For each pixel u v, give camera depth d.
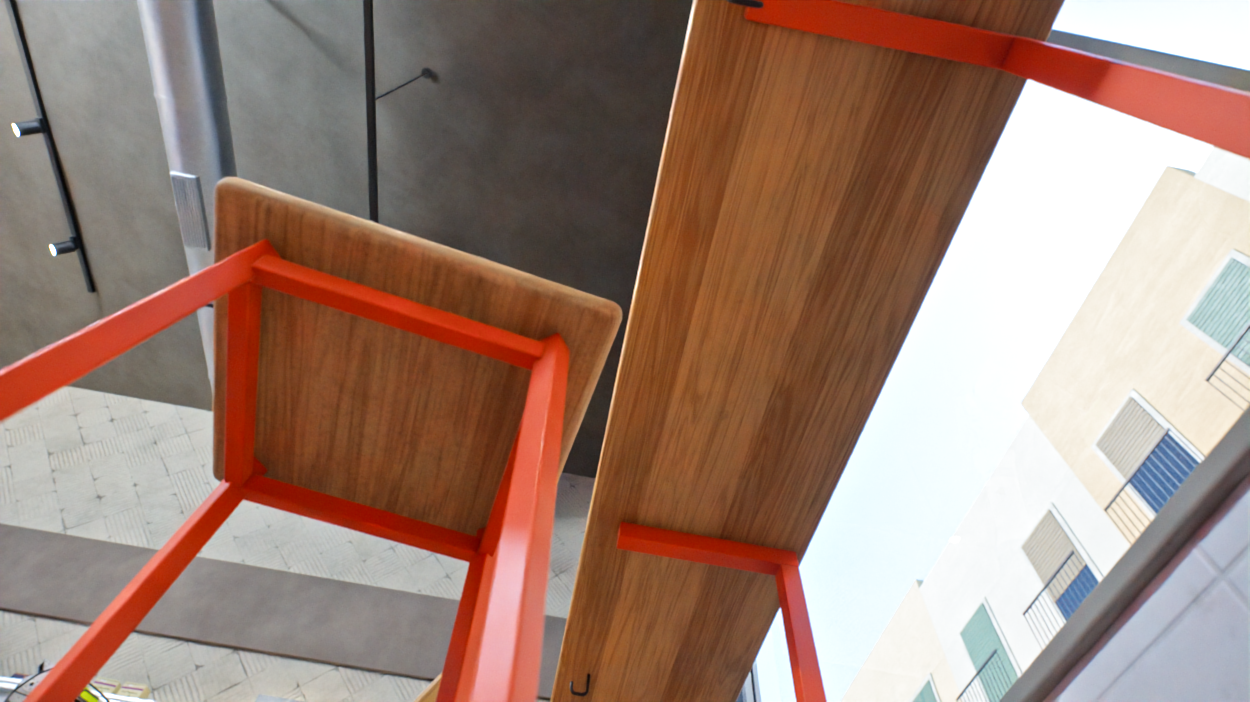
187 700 3.392
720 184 0.730
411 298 0.510
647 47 3.611
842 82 0.668
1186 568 0.412
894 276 0.772
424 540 0.598
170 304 0.395
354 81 3.812
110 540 4.091
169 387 5.094
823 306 0.799
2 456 4.492
